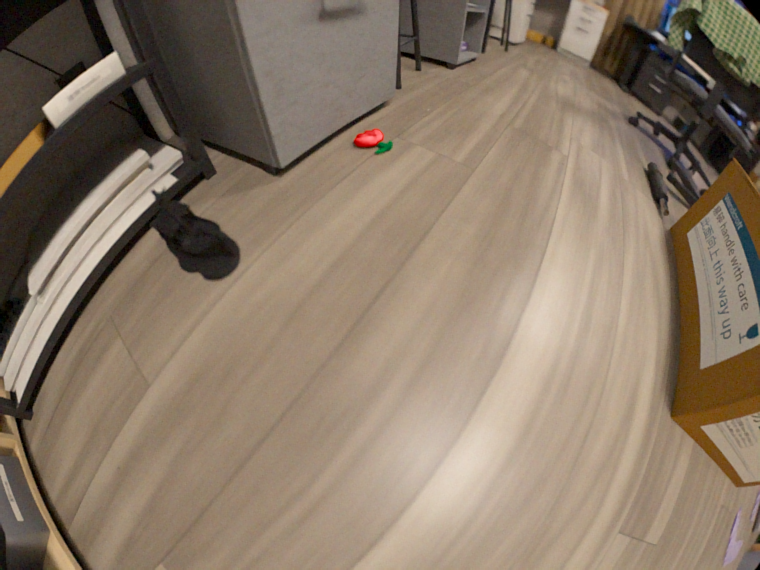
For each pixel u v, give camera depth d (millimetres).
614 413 271
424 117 581
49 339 287
